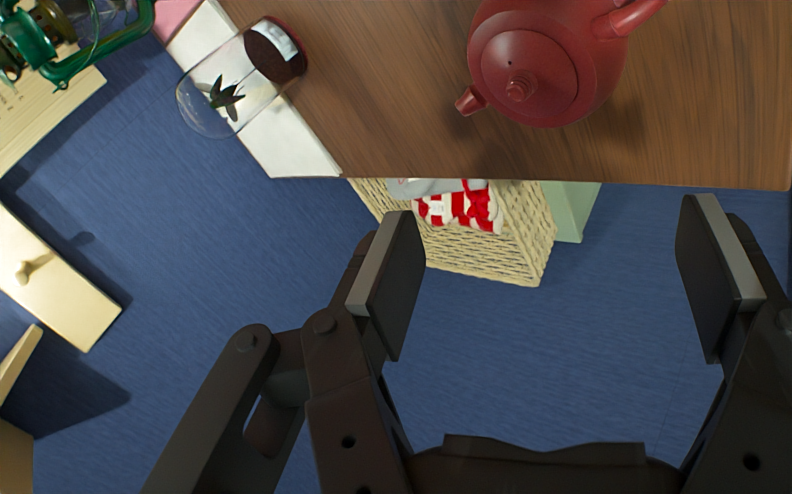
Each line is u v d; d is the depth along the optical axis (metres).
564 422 0.566
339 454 0.056
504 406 0.637
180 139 0.624
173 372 0.639
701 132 0.232
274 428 0.089
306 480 0.708
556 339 0.675
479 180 0.661
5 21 0.297
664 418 0.489
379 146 0.464
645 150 0.271
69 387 0.517
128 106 0.559
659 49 0.211
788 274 0.510
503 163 0.372
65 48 0.433
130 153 0.570
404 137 0.426
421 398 0.729
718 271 0.071
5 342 0.452
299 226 0.800
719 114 0.216
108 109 0.538
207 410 0.074
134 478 0.586
